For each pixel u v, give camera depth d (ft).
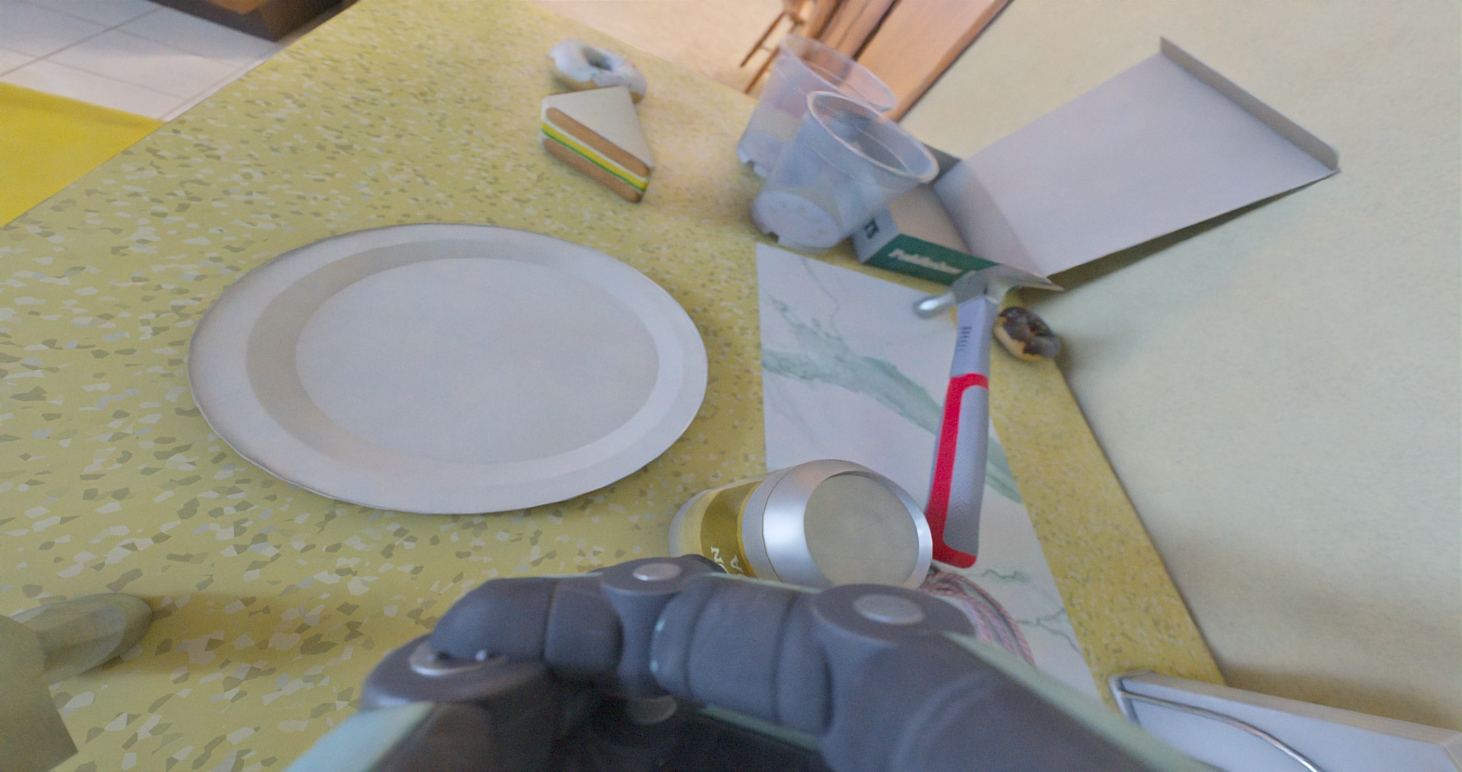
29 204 1.342
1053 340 1.551
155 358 0.588
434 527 0.612
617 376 0.846
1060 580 1.058
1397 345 1.047
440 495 0.605
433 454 0.645
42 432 0.509
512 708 0.199
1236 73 1.472
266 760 0.449
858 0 4.636
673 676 0.215
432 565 0.588
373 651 0.522
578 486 0.685
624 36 6.983
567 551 0.662
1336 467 1.080
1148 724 0.894
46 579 0.454
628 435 0.777
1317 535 1.078
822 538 0.434
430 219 0.885
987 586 0.953
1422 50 1.131
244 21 3.796
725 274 1.169
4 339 0.538
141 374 0.573
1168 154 1.490
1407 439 1.002
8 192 1.336
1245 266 1.325
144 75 3.284
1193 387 1.359
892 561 0.453
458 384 0.716
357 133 0.927
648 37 7.341
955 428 0.971
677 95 1.617
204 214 0.713
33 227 0.611
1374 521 1.012
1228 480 1.239
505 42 1.343
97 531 0.485
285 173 0.810
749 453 0.892
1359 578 1.010
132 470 0.522
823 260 1.408
